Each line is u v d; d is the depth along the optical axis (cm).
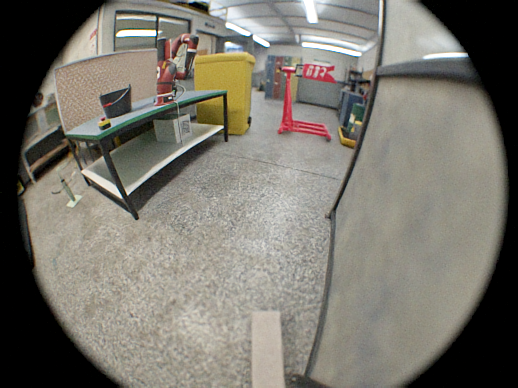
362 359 22.6
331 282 76.2
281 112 415.2
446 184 20.2
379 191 54.1
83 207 110.6
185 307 69.1
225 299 76.3
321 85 526.9
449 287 12.4
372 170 65.0
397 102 44.2
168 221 115.1
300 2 275.8
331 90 525.4
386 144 53.4
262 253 101.7
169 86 109.7
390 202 44.0
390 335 20.0
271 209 133.4
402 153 40.6
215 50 319.0
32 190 107.9
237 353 53.3
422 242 24.3
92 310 47.7
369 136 74.9
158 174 163.2
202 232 110.9
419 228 26.8
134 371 30.8
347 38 525.5
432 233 21.9
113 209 116.2
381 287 33.5
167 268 85.7
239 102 227.0
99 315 47.7
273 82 538.5
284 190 153.6
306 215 130.0
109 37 89.9
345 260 69.1
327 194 152.5
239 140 241.3
